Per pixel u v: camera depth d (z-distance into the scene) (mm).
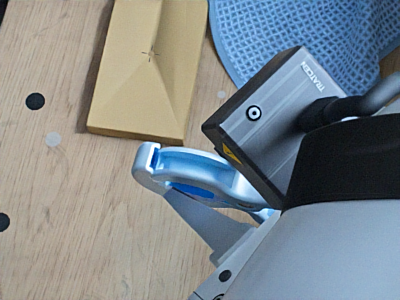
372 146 213
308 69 287
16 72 806
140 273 739
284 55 290
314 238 206
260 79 286
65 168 773
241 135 281
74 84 801
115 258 744
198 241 748
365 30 779
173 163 483
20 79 804
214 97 794
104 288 735
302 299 189
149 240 749
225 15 817
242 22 818
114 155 776
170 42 793
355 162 215
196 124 785
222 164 475
